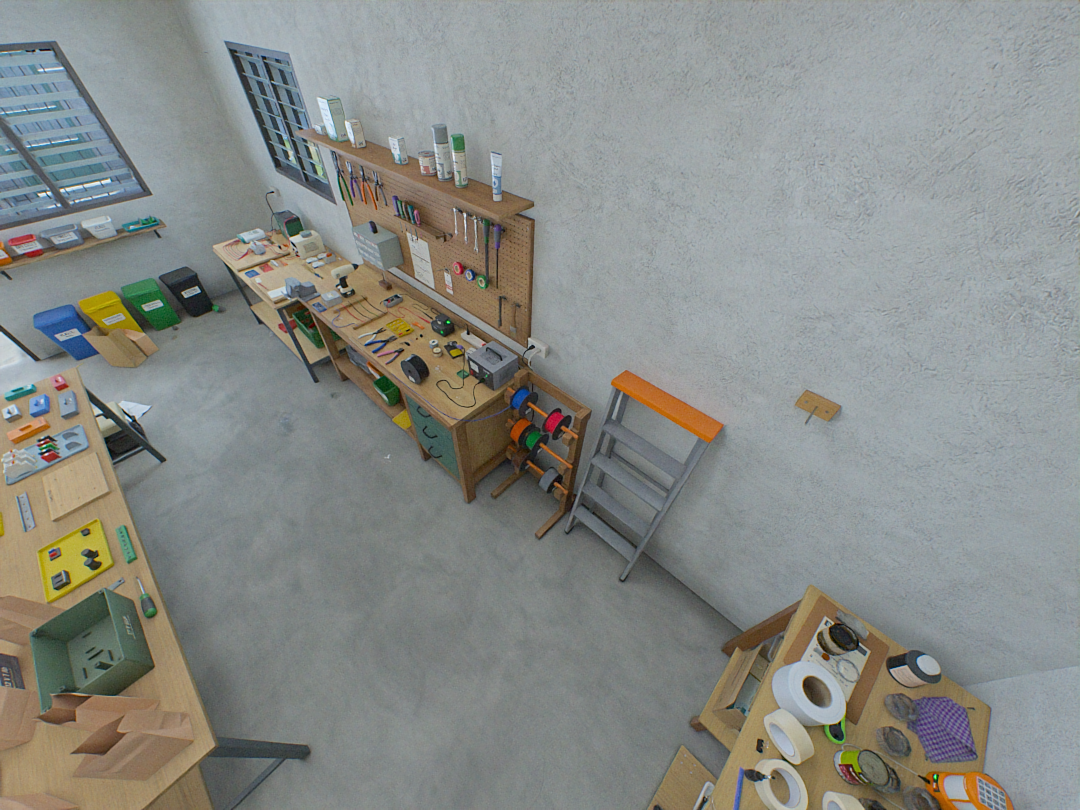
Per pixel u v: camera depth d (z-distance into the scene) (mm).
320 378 3459
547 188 1500
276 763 1618
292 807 1659
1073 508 920
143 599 1401
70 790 1085
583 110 1245
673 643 2082
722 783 1102
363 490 2700
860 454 1201
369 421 3123
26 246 3101
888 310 971
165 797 1534
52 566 1500
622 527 2443
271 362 3601
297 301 2943
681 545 2105
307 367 3284
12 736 1115
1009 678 1234
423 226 2144
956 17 689
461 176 1650
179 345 3765
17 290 3293
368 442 2981
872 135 835
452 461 2378
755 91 931
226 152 3787
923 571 1252
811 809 1067
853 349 1068
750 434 1440
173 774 1109
